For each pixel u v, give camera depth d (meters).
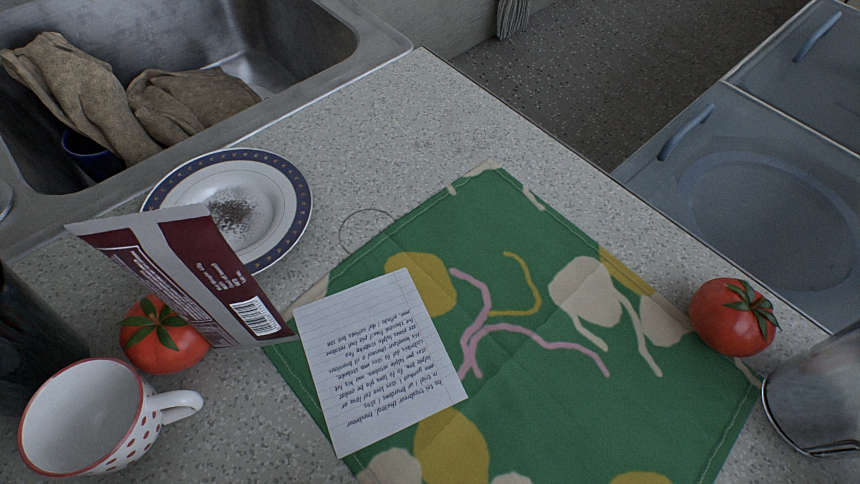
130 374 0.281
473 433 0.305
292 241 0.361
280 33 0.713
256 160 0.407
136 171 0.421
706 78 1.901
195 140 0.445
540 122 1.716
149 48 0.689
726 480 0.295
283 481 0.286
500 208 0.408
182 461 0.290
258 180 0.400
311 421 0.306
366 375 0.323
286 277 0.364
